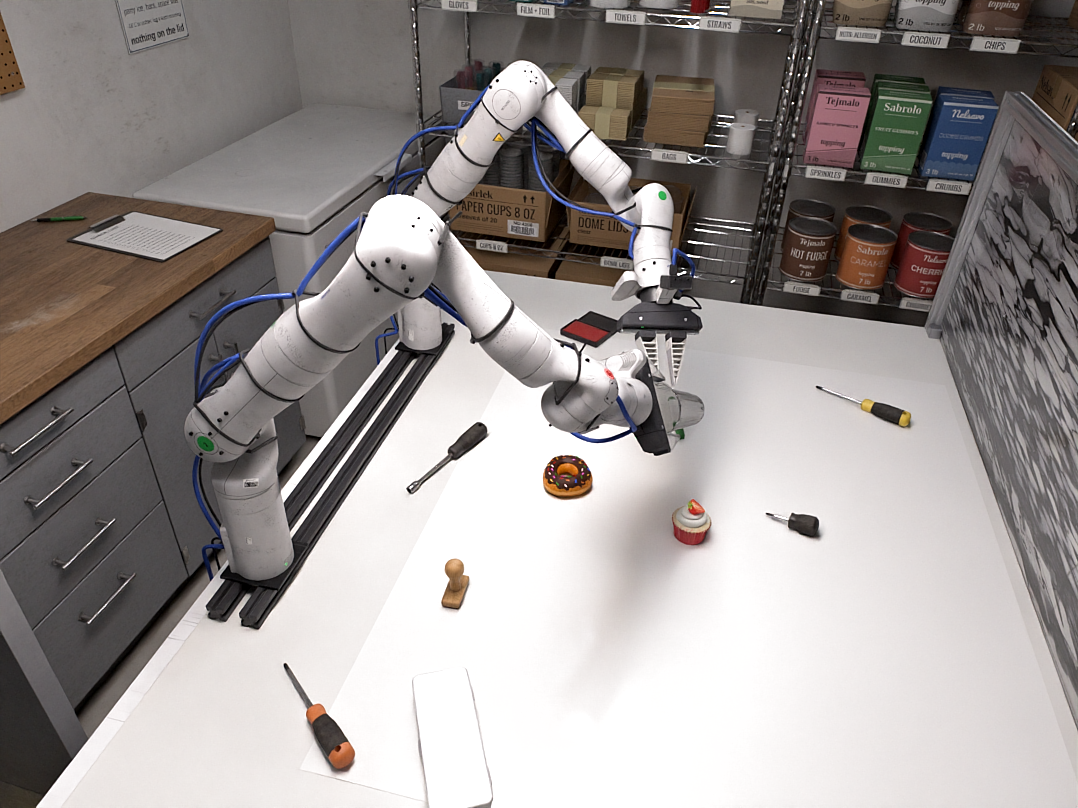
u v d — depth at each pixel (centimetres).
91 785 101.7
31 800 150.0
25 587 162.5
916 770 106.4
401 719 110.5
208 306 204.6
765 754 107.7
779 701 114.6
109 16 233.0
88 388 169.8
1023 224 160.4
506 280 224.4
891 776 105.6
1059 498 127.9
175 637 121.3
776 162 248.6
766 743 109.1
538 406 173.8
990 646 123.7
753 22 229.4
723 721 111.7
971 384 175.5
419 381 178.5
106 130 239.2
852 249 262.3
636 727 110.5
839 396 180.3
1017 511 142.5
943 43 219.8
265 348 98.1
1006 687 117.6
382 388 172.6
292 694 113.4
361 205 263.7
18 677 122.5
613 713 112.2
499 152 295.4
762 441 165.6
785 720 112.1
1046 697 116.3
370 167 268.0
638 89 274.4
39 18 210.9
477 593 129.6
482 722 110.5
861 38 224.3
